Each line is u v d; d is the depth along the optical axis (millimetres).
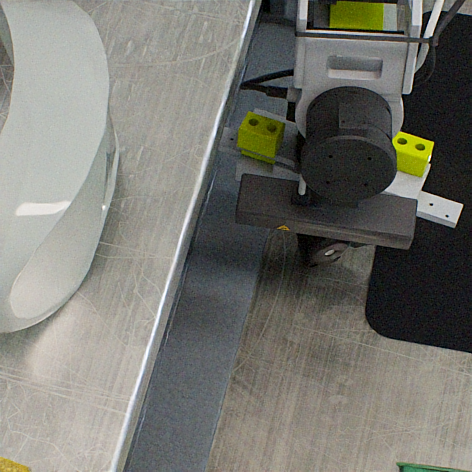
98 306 604
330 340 1080
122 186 630
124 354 594
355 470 1034
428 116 1167
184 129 643
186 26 669
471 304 1090
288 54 1187
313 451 1041
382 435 1046
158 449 1031
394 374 1068
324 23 919
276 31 1197
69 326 599
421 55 866
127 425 581
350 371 1069
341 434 1046
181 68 658
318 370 1069
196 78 656
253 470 1034
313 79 884
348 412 1054
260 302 1095
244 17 671
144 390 600
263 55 1186
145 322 600
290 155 1011
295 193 927
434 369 1070
